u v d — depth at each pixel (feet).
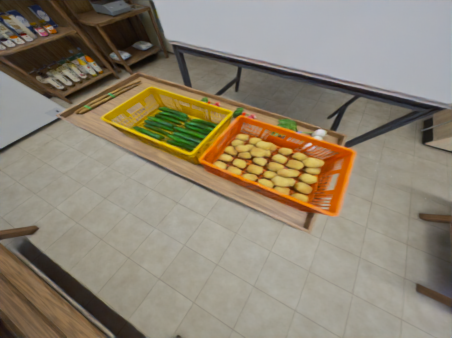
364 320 2.433
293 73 1.860
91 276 2.737
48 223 3.211
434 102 1.476
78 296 2.593
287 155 2.062
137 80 3.023
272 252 2.928
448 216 2.872
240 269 2.788
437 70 1.255
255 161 1.824
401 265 2.816
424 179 3.733
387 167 3.914
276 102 5.289
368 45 1.302
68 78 5.267
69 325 1.964
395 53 1.273
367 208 3.366
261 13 1.428
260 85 5.823
